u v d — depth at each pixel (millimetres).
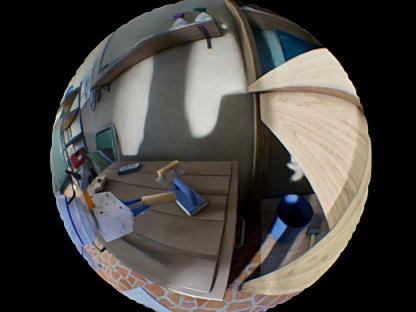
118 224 154
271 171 716
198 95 583
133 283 299
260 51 380
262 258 424
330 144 83
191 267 184
